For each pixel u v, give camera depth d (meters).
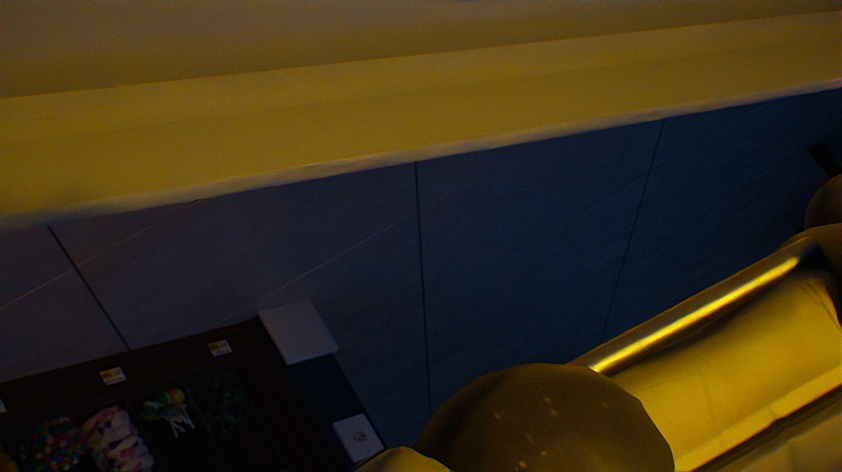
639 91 0.481
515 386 0.111
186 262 2.960
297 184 2.929
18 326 2.804
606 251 4.467
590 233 4.229
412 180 3.219
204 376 3.306
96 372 3.104
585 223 4.126
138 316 3.056
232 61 0.368
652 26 0.490
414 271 3.714
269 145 0.376
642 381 0.114
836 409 0.114
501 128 0.431
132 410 3.247
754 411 0.114
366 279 3.581
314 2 0.365
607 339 5.434
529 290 4.383
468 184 3.413
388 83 0.413
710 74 0.510
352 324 3.802
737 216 4.940
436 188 3.331
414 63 0.419
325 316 3.647
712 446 0.112
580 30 0.462
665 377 0.114
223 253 3.017
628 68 0.485
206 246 2.946
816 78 0.549
